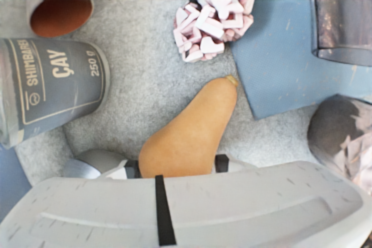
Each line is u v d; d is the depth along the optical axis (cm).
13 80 6.2
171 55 14.6
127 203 6.7
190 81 15.0
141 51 15.1
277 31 11.6
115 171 11.2
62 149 21.0
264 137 15.1
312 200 6.0
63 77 10.6
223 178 8.6
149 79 15.9
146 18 13.8
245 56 13.0
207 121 11.7
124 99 17.3
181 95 15.7
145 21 13.9
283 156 15.3
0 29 9.3
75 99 12.6
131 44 15.0
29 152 15.2
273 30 11.7
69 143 22.4
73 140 21.9
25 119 7.9
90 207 6.1
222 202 6.7
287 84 12.9
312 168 8.2
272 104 13.8
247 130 15.3
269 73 13.0
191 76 14.9
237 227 5.4
